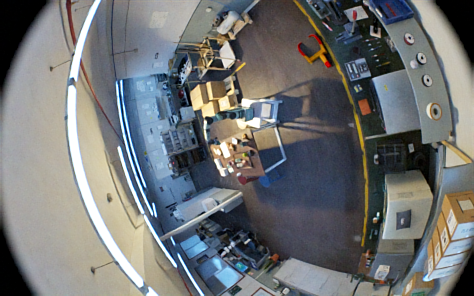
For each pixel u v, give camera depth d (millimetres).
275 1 1509
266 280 3451
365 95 875
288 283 2622
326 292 1906
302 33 1569
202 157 5578
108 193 1093
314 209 2567
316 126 2075
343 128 1741
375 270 694
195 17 1808
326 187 2245
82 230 400
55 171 302
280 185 3101
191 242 6963
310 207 2633
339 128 1791
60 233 203
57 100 324
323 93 1790
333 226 2290
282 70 2138
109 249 387
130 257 889
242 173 2758
